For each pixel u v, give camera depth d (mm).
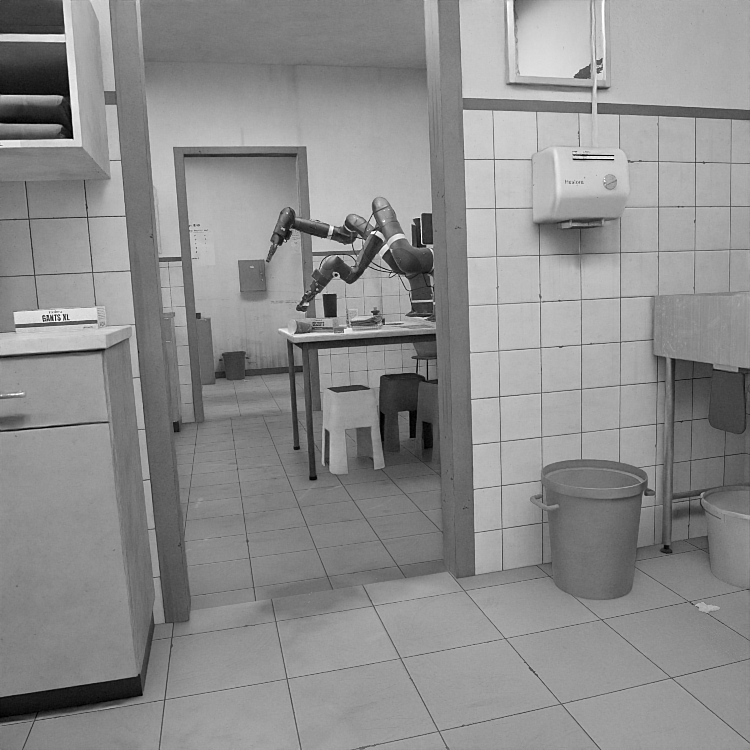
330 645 1756
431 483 3167
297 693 1547
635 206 2124
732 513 1913
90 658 1450
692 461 2301
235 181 7337
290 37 4326
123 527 1452
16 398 1349
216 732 1415
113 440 1425
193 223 7280
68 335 1383
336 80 4952
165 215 4773
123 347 1674
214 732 1415
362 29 4250
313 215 5034
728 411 1871
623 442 2221
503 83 1972
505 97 1979
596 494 1846
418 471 3383
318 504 2934
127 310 1784
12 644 1405
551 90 2012
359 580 2146
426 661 1658
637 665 1587
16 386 1346
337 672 1628
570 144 2042
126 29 1692
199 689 1577
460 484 2085
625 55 2059
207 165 7244
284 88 4867
